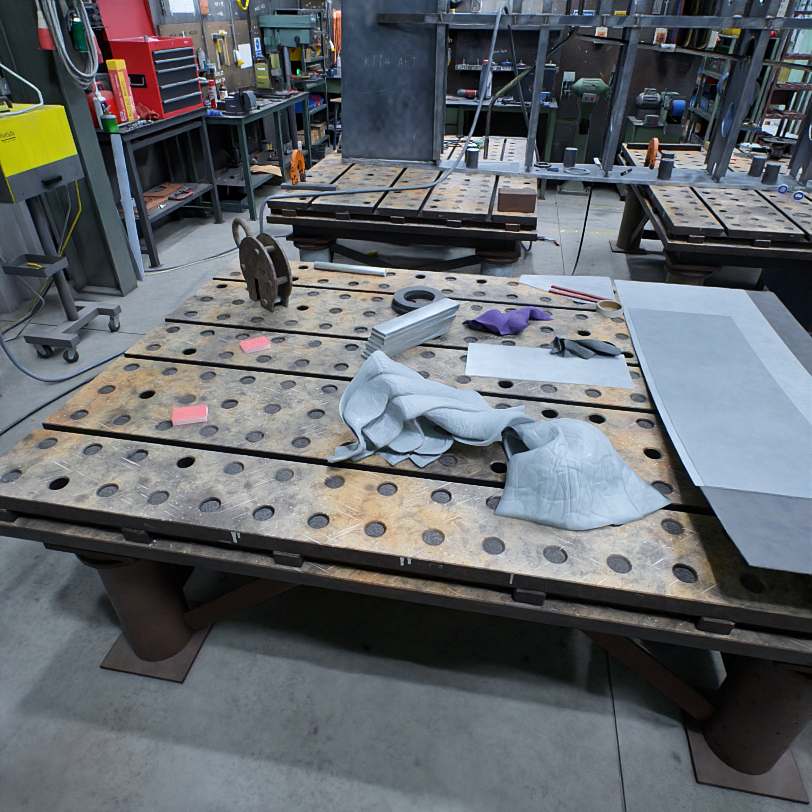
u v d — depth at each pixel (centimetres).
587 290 228.4
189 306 213.9
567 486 122.8
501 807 151.0
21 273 306.2
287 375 174.9
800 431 146.3
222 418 156.6
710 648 115.0
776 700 138.8
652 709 172.3
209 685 177.3
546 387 171.2
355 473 138.7
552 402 166.6
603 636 149.5
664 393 162.8
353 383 143.3
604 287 230.9
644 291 227.5
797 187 353.1
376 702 173.4
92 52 339.3
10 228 380.5
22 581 208.4
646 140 581.5
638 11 317.5
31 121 281.9
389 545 120.4
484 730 167.0
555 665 183.6
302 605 201.1
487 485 138.3
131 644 180.6
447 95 636.1
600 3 346.5
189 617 180.6
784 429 147.0
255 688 176.6
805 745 164.3
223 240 507.7
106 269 408.9
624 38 354.9
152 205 465.5
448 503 130.7
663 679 155.0
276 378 173.5
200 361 181.6
